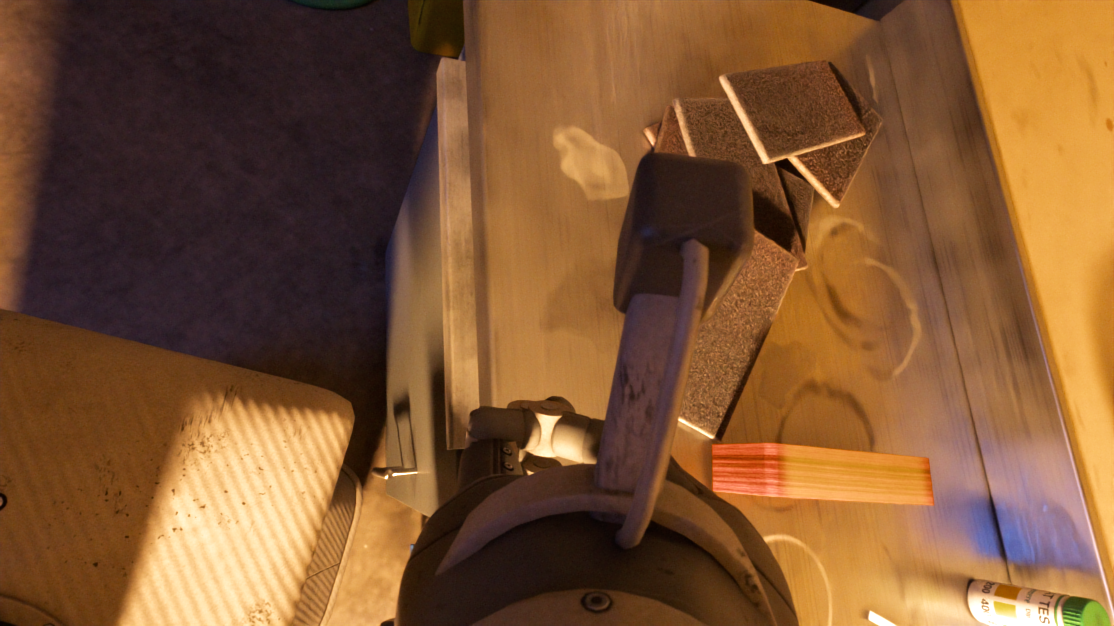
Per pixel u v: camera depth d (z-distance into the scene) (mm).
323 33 1307
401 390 901
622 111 447
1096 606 400
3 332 273
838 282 493
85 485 266
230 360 1080
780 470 346
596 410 378
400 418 905
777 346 450
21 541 252
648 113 457
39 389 268
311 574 725
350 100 1293
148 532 270
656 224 82
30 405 265
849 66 572
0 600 242
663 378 77
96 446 270
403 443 868
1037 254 521
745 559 102
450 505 123
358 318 1186
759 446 355
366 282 1210
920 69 567
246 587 283
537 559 89
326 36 1308
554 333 380
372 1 1374
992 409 500
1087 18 490
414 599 101
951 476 489
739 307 411
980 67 570
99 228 1051
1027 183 529
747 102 454
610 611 74
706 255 76
